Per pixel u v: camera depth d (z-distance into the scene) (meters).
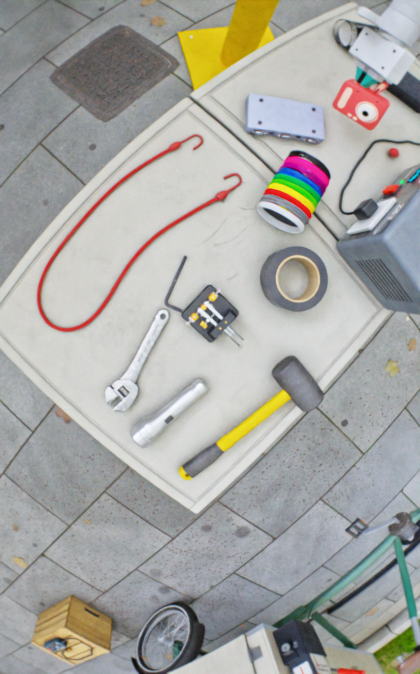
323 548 1.670
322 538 1.655
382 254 0.536
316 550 1.664
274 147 0.637
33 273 0.604
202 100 0.602
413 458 1.670
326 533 1.654
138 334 0.651
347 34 0.580
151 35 1.172
